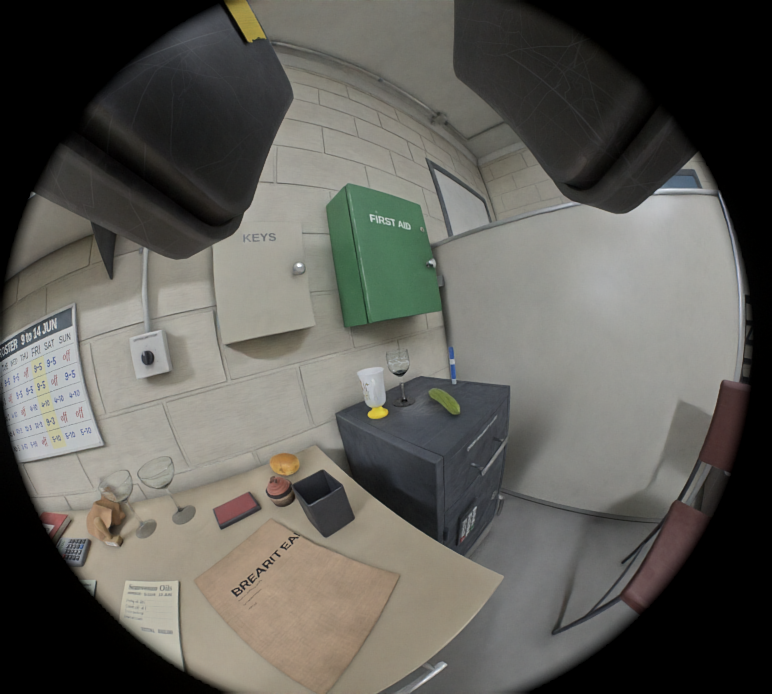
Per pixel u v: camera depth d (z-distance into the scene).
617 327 0.415
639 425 0.340
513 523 0.693
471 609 0.107
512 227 0.646
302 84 0.489
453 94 0.755
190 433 0.392
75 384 0.158
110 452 0.217
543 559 0.420
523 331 0.721
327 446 0.643
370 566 0.206
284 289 0.490
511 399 0.807
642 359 0.341
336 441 0.664
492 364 0.860
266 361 0.537
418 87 0.722
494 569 0.487
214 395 0.444
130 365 0.295
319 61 0.442
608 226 0.352
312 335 0.622
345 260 0.605
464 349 0.963
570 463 0.583
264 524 0.289
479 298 0.847
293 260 0.501
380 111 0.798
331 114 0.610
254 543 0.237
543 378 0.680
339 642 0.079
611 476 0.411
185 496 0.325
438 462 0.347
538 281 0.629
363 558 0.225
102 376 0.233
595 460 0.487
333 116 0.618
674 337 0.220
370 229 0.567
